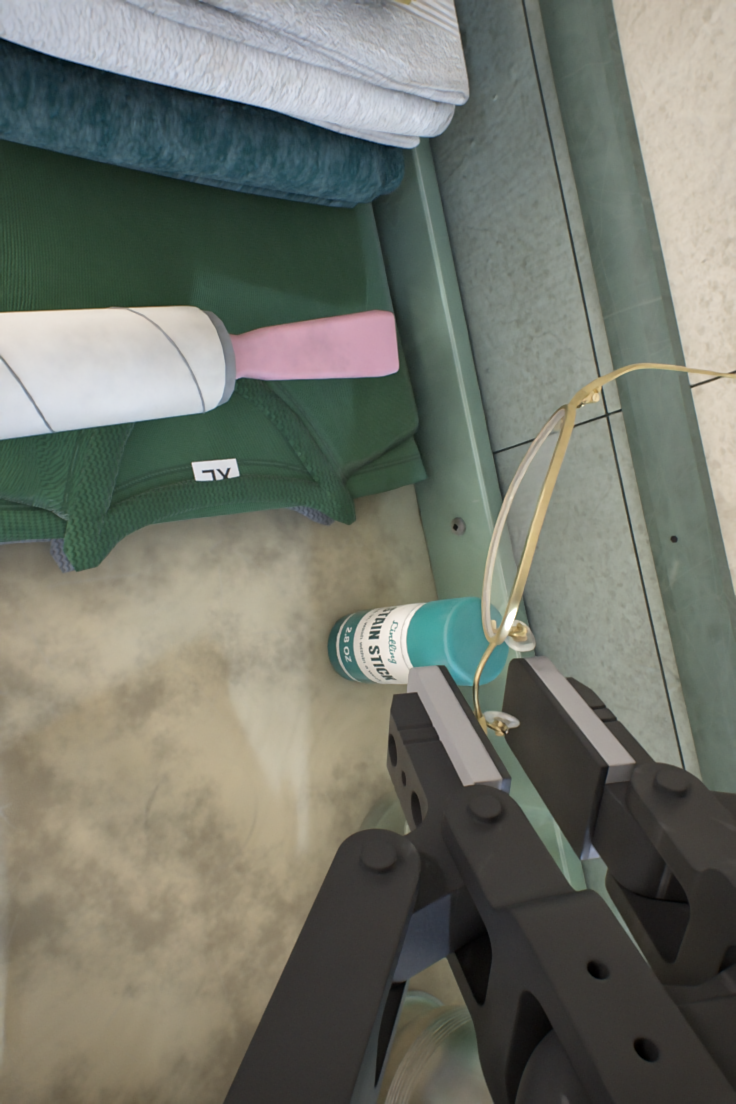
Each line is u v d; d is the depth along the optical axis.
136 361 0.287
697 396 0.344
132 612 0.357
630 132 0.346
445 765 0.128
